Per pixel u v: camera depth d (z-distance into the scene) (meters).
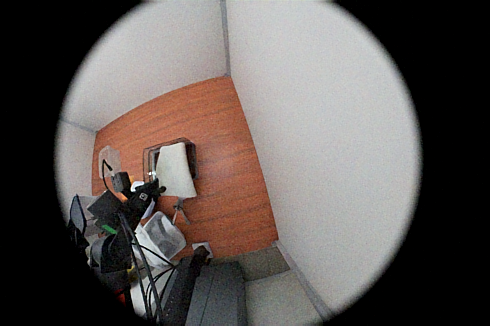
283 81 0.140
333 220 0.101
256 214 0.415
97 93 0.301
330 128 0.089
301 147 0.150
